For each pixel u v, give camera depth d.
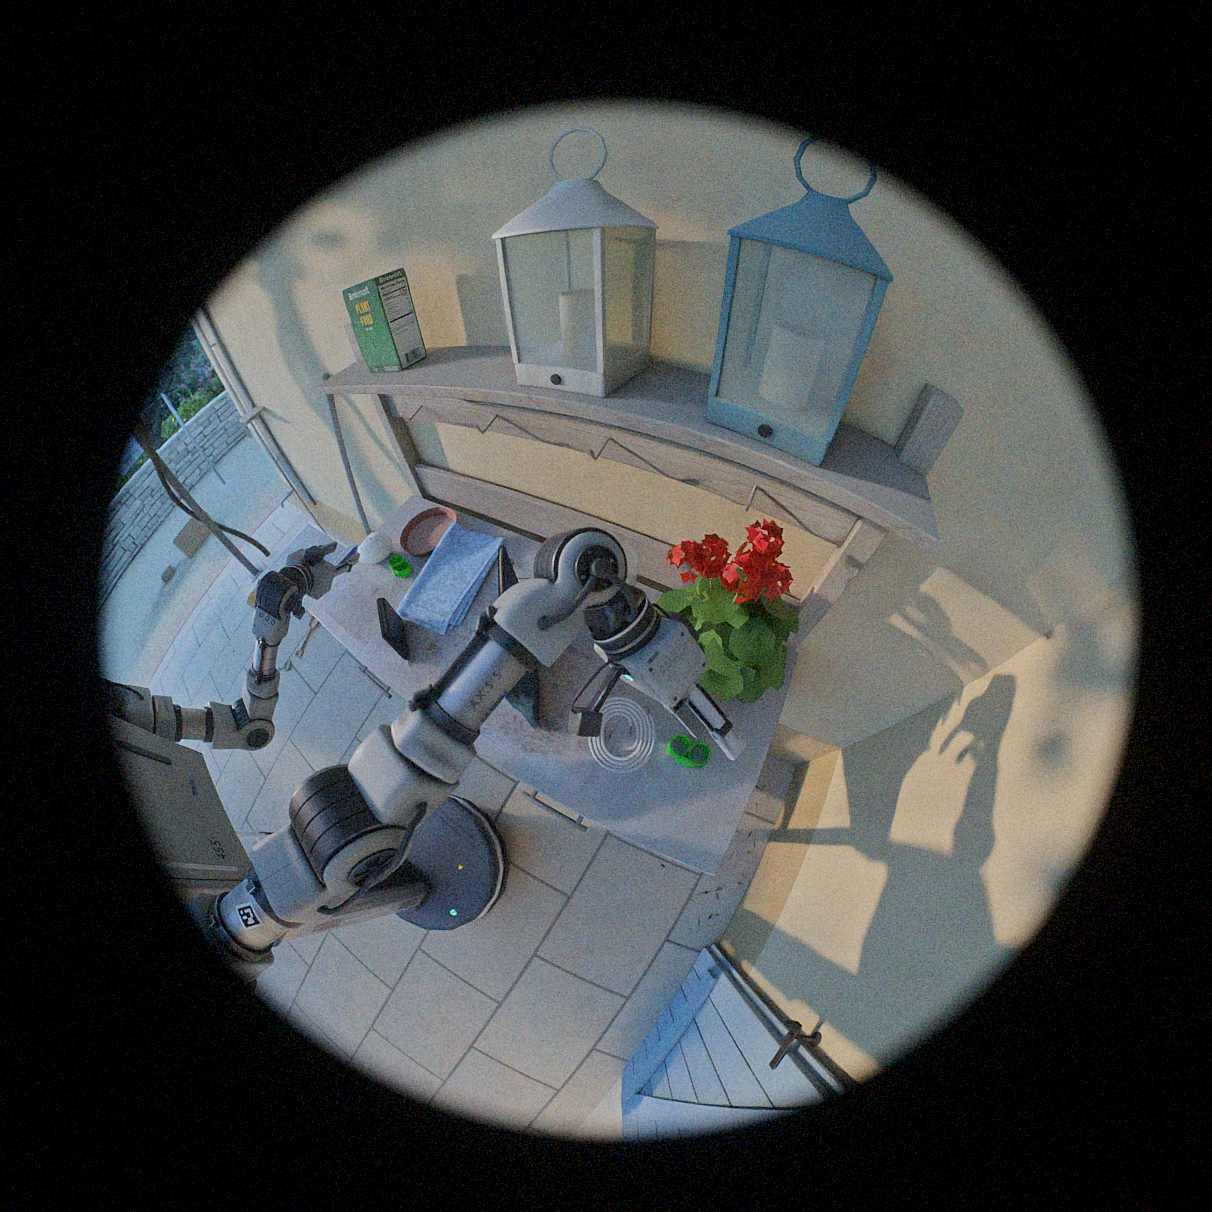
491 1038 0.748
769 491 0.480
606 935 1.042
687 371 0.405
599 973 0.954
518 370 0.362
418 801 0.233
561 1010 0.854
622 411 0.339
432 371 0.445
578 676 0.680
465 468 0.834
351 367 0.548
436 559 0.800
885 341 0.256
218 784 1.148
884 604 0.551
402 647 0.654
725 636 0.493
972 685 0.533
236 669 1.539
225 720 0.401
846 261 0.140
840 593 0.533
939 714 0.617
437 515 0.907
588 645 0.717
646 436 0.506
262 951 0.124
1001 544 0.330
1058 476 0.210
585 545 0.281
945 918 0.301
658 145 0.166
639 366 0.385
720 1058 0.427
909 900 0.406
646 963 0.977
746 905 1.038
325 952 0.832
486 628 0.275
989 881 0.266
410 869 0.921
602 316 0.271
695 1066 0.458
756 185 0.177
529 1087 0.616
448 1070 0.616
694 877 1.162
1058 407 0.162
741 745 0.398
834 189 0.146
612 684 0.339
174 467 2.597
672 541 0.717
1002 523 0.310
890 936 0.386
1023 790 0.293
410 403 0.658
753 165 0.158
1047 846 0.199
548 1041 0.765
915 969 0.280
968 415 0.254
